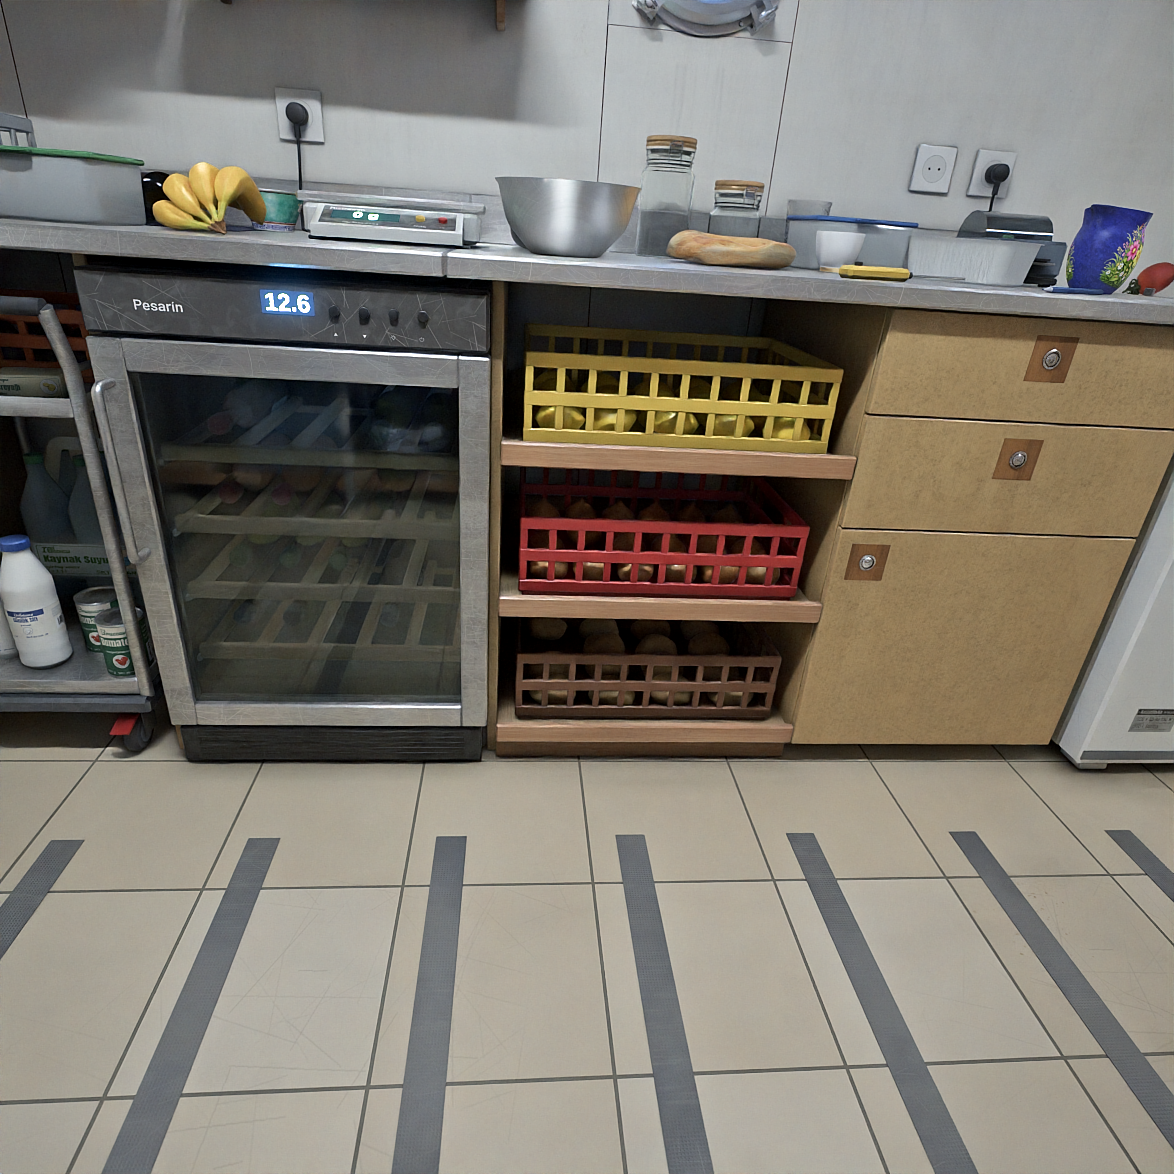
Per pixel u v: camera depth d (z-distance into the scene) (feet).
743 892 3.797
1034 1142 2.811
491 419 3.746
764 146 4.904
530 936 3.479
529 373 3.672
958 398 3.750
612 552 4.141
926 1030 3.188
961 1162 2.729
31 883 3.558
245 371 3.405
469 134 4.743
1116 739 4.714
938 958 3.518
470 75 4.604
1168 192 5.229
